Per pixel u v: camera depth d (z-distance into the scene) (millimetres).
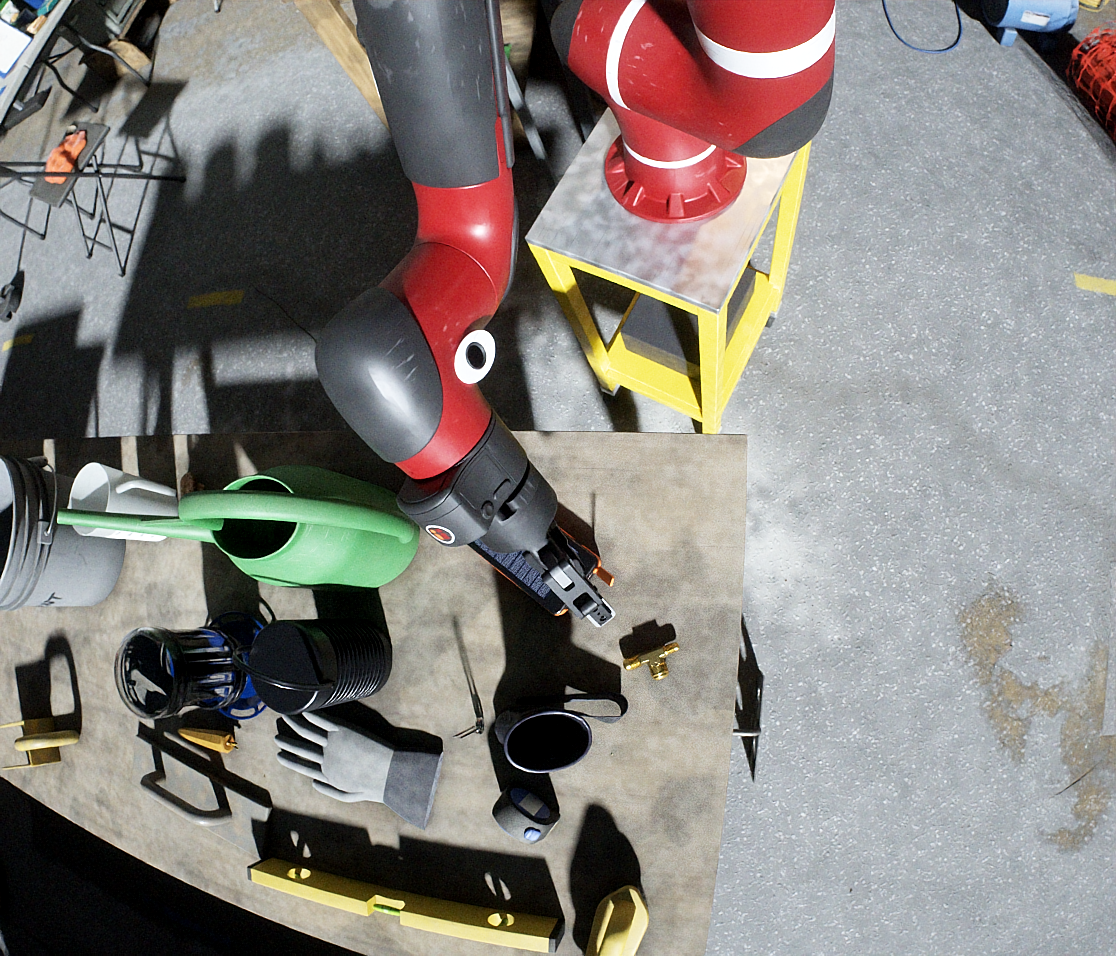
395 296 400
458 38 310
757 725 1265
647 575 718
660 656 681
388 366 386
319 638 639
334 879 730
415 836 730
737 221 796
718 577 698
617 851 670
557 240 856
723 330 883
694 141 699
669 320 1263
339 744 747
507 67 1238
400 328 389
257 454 882
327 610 810
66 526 805
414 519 454
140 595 904
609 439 755
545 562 505
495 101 360
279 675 629
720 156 764
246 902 772
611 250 833
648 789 676
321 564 645
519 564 730
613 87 512
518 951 673
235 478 886
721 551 702
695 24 363
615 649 713
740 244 790
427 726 751
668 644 688
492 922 671
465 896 702
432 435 419
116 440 976
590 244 842
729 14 317
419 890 717
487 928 639
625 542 730
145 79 2475
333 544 640
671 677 692
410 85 332
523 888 687
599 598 511
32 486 760
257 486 728
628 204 828
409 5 285
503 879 695
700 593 700
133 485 777
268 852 776
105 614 921
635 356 1374
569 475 760
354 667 682
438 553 784
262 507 527
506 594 754
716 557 702
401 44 307
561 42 515
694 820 657
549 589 716
